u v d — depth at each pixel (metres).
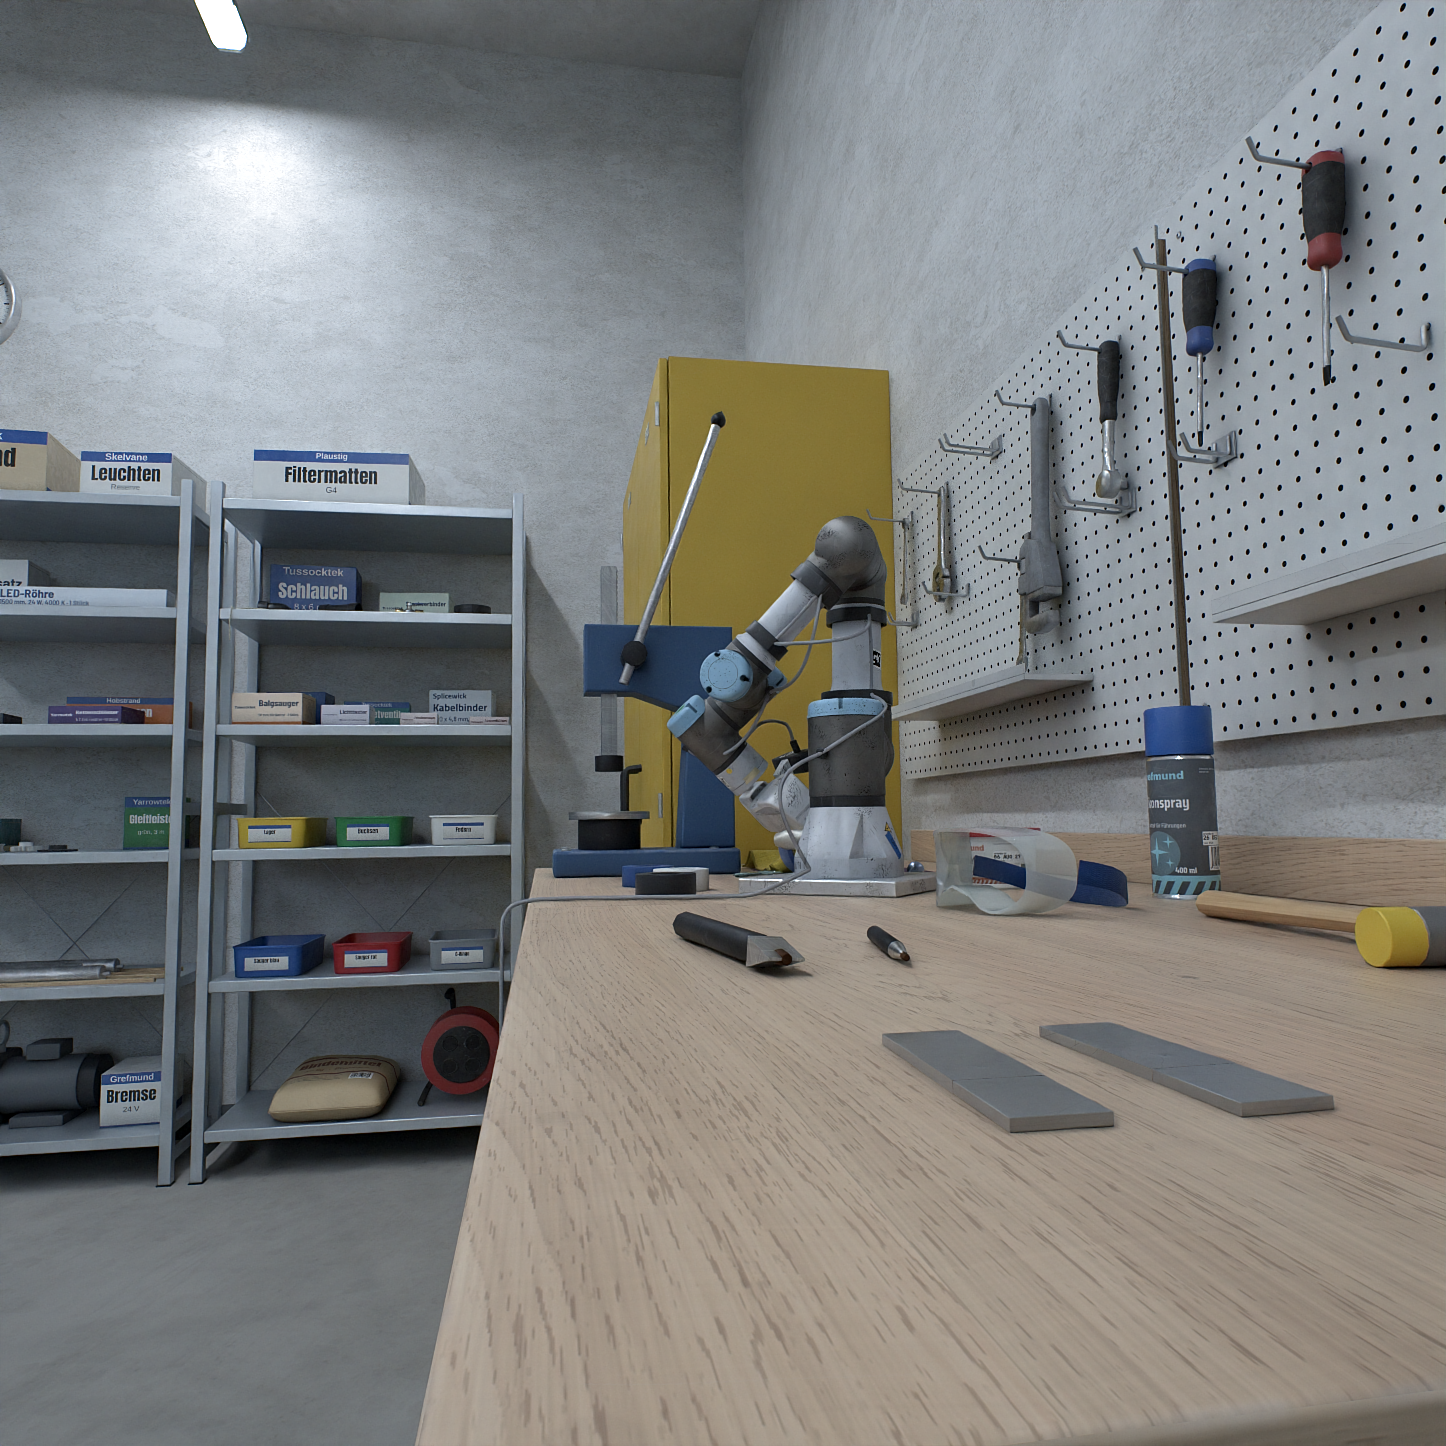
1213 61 1.136
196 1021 2.862
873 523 2.171
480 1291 0.183
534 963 0.609
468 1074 3.081
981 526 1.687
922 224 2.013
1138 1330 0.166
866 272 2.364
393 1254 2.346
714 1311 0.174
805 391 2.170
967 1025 0.410
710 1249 0.199
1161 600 1.194
